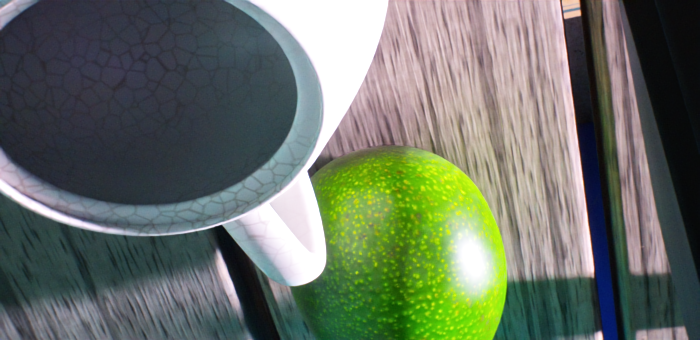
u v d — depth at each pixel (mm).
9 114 500
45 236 595
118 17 516
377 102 561
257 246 491
